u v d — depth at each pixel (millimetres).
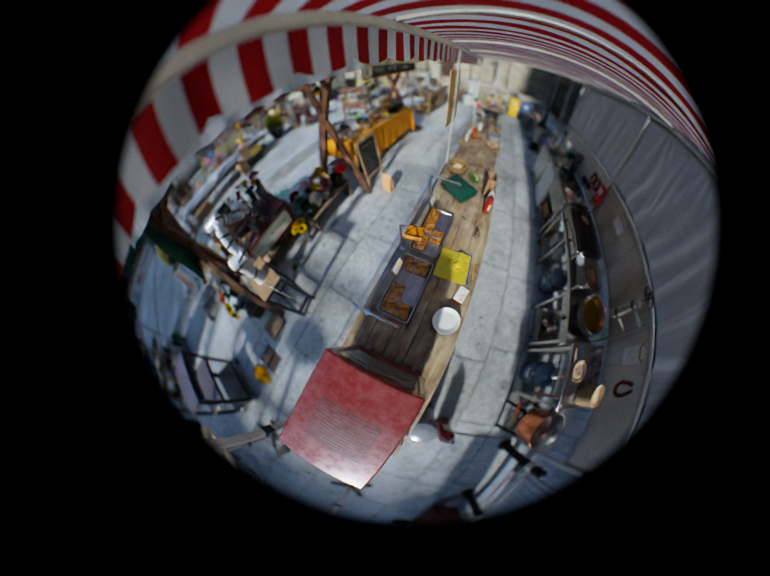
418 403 383
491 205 1499
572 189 1928
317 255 2221
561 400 509
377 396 394
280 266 2065
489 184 1585
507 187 3160
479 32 523
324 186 2152
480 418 986
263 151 4580
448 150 1902
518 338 1562
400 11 279
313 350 1444
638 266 610
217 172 2746
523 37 424
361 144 2435
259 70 174
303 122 5294
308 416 285
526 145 4524
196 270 661
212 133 448
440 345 916
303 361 1332
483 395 1179
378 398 389
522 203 2903
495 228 2548
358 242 2379
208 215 2674
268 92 231
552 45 382
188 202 2014
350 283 2008
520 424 635
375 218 2638
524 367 1293
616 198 1080
